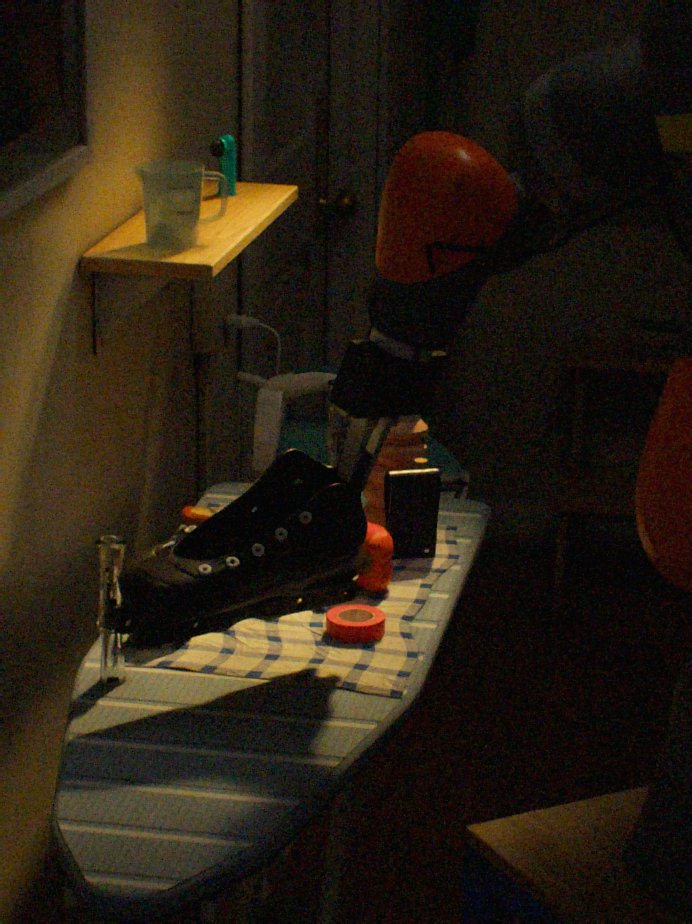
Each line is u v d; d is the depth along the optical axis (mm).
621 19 5191
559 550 5140
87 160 2793
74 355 2876
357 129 4478
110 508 3064
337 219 4525
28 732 2822
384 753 4563
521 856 2399
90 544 2995
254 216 3055
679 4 2185
